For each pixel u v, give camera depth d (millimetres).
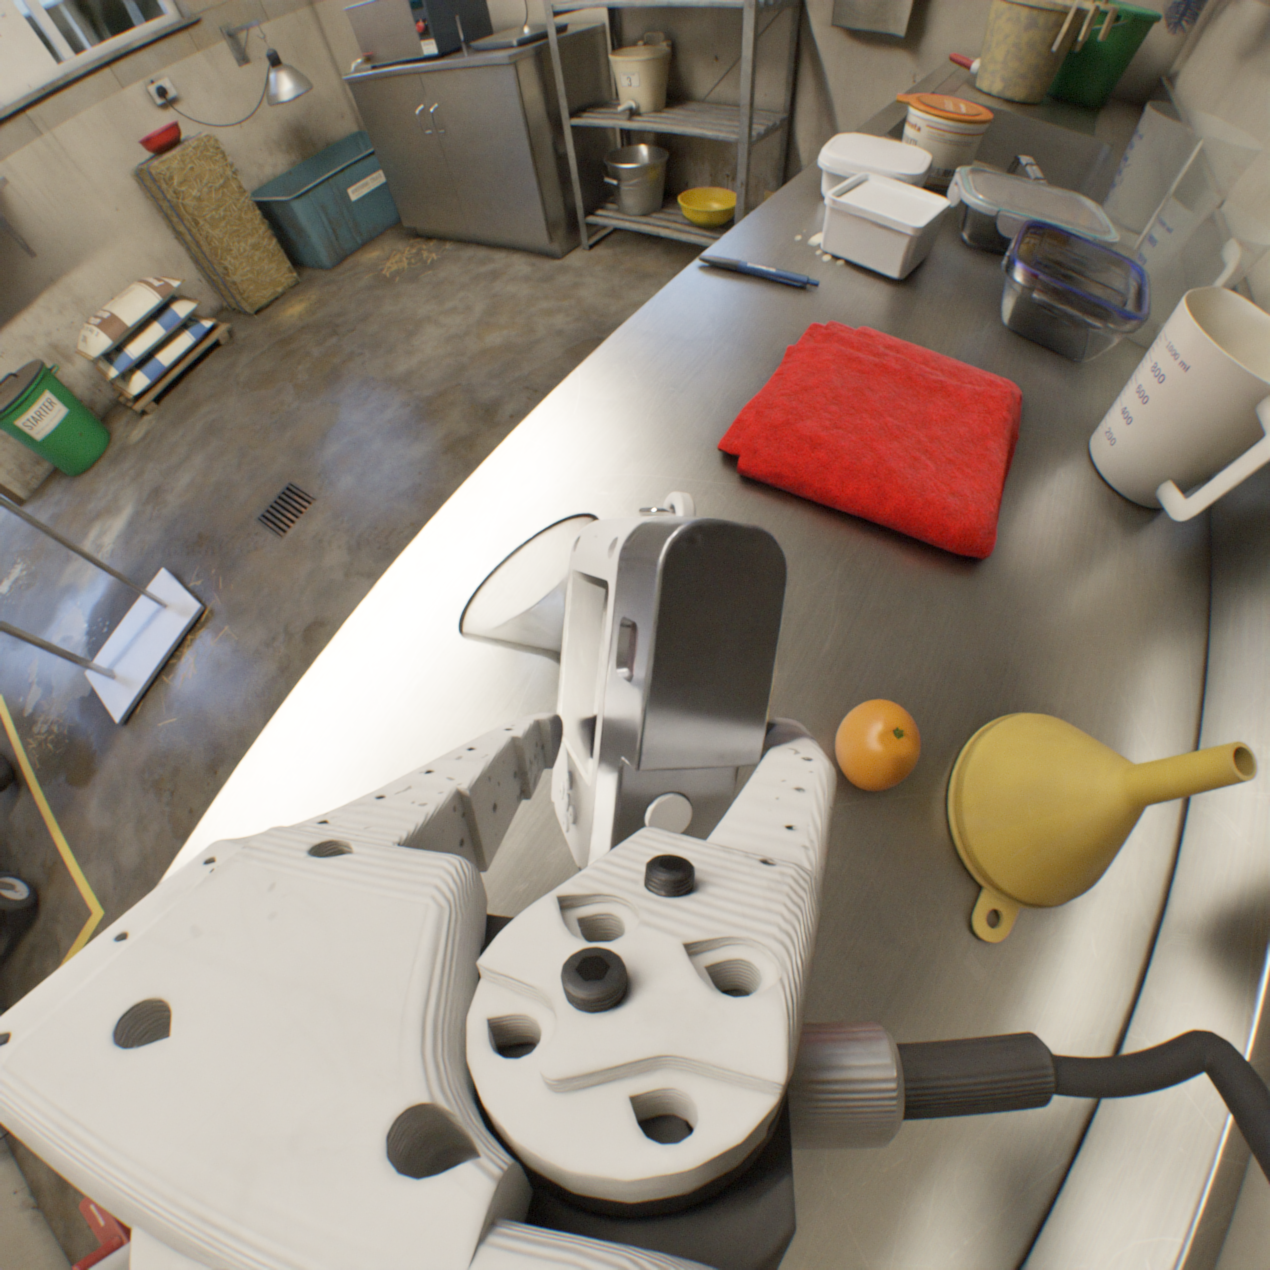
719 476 399
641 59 1392
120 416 2164
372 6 1331
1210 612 306
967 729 300
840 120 1452
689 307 497
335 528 1591
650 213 1992
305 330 2177
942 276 503
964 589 340
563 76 1538
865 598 345
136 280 2004
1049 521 356
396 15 1339
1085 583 331
